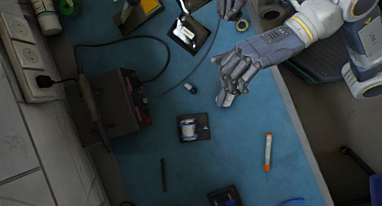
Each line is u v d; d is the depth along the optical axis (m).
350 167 1.427
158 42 0.788
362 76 0.539
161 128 0.803
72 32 0.848
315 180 0.717
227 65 0.425
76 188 0.756
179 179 0.800
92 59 0.839
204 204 0.788
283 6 0.798
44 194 0.645
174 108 0.790
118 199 0.852
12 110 0.650
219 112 0.761
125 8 0.717
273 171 0.739
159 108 0.800
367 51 0.464
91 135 0.716
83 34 0.840
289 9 1.444
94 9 0.826
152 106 0.805
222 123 0.762
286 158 0.729
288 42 0.391
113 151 0.843
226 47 0.746
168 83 0.789
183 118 0.778
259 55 0.391
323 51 1.194
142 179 0.827
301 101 1.460
